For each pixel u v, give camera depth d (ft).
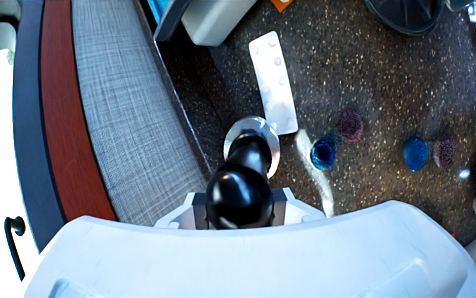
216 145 0.781
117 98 0.595
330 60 0.502
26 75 0.304
